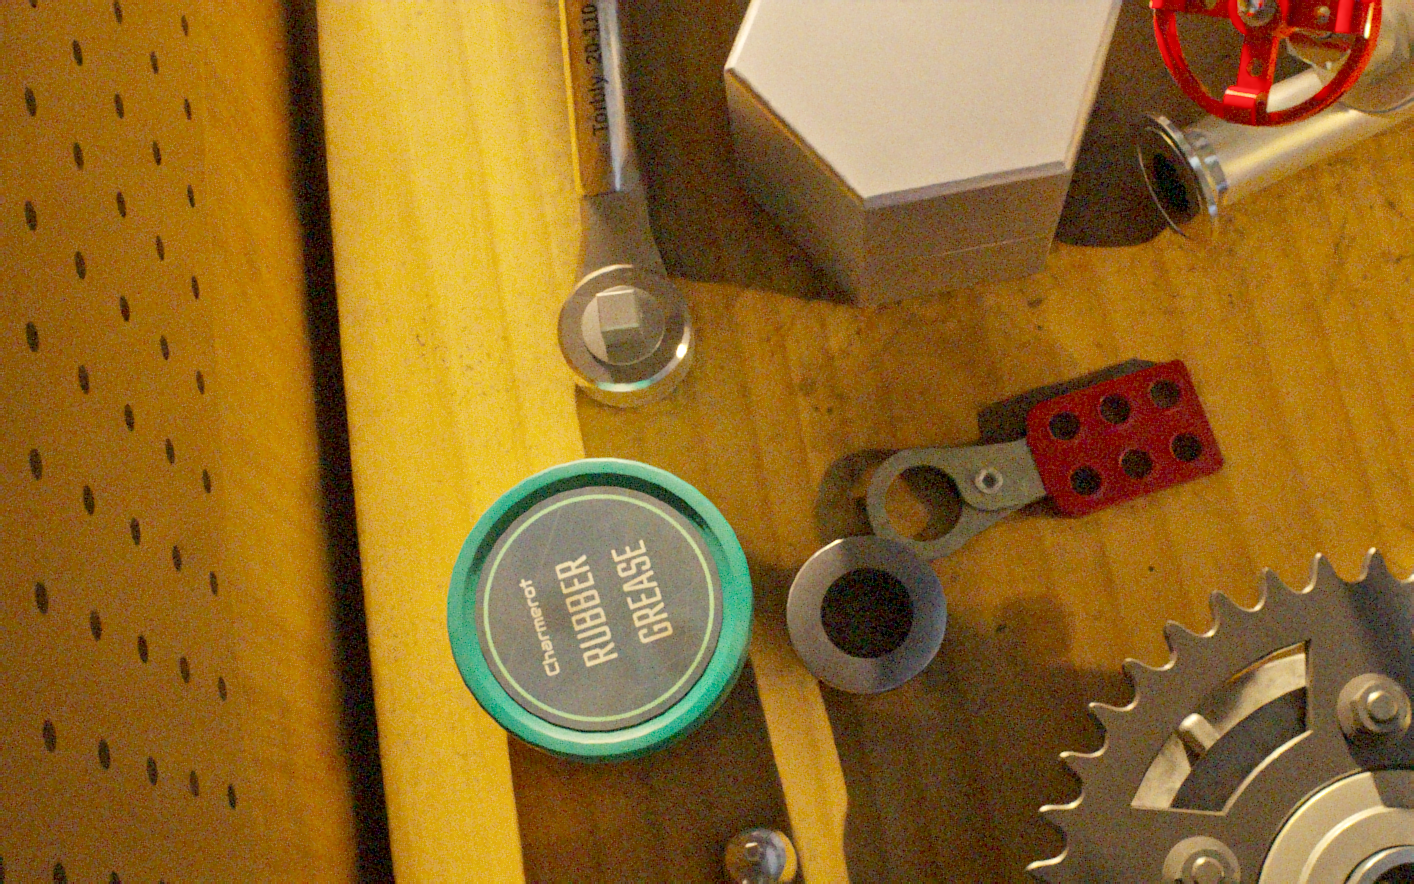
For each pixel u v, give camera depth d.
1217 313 0.607
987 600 0.585
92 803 0.322
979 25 0.547
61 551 0.327
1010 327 0.610
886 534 0.585
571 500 0.552
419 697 0.588
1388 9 0.543
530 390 0.614
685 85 0.641
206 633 0.407
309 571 0.581
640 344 0.589
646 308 0.593
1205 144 0.580
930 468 0.598
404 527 0.603
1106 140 0.626
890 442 0.601
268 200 0.599
